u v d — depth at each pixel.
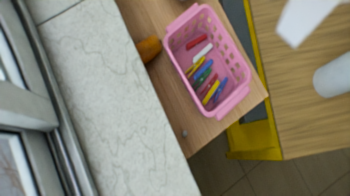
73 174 0.356
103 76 0.411
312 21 0.128
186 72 0.565
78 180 0.361
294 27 0.137
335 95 0.686
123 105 0.402
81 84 0.406
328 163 1.357
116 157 0.383
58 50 0.416
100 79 0.410
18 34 0.364
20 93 0.290
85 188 0.359
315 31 0.761
